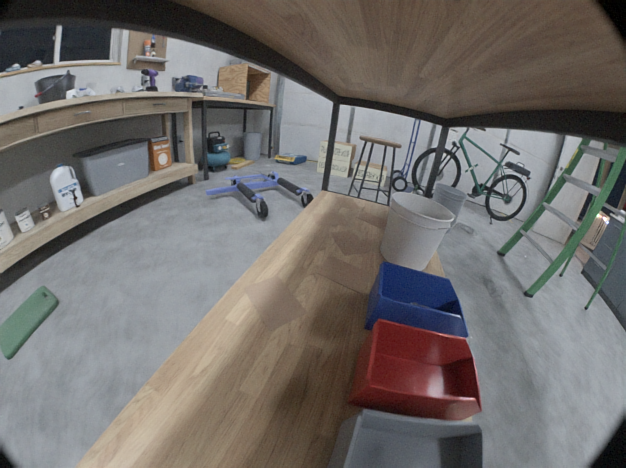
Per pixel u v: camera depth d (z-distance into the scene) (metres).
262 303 0.519
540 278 0.756
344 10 0.181
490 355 0.545
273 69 0.409
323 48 0.346
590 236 1.705
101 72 0.912
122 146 1.061
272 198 1.723
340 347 0.426
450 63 0.251
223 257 0.995
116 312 0.586
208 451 0.199
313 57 0.417
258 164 2.780
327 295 0.569
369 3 0.152
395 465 0.188
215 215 1.370
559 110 0.160
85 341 0.432
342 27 0.235
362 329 0.473
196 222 1.262
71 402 0.237
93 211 0.950
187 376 0.316
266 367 0.368
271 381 0.342
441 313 0.371
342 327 0.476
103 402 0.298
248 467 0.188
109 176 1.054
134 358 0.463
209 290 0.796
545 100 0.171
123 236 1.017
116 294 0.658
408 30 0.193
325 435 0.253
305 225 0.915
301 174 2.487
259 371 0.358
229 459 0.195
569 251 0.601
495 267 1.107
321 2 0.168
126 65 1.090
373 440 0.237
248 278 0.596
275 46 0.352
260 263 0.663
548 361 0.419
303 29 0.259
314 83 0.664
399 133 2.611
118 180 1.138
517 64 0.138
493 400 0.379
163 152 1.540
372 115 2.634
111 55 0.948
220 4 0.165
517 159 1.975
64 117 0.575
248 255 1.034
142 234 1.067
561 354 0.414
